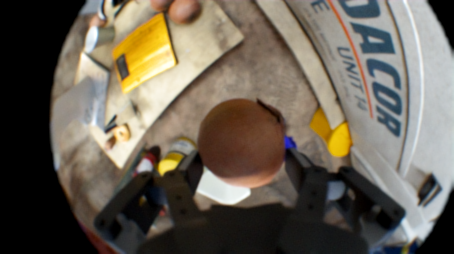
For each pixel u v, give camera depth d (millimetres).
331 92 867
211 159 93
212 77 1139
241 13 929
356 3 201
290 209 53
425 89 140
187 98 1187
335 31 380
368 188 55
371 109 457
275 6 611
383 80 299
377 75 316
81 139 496
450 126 70
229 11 910
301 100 1315
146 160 1070
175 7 214
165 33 280
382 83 311
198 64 352
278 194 1918
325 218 2805
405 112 251
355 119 676
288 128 1434
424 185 183
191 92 1169
